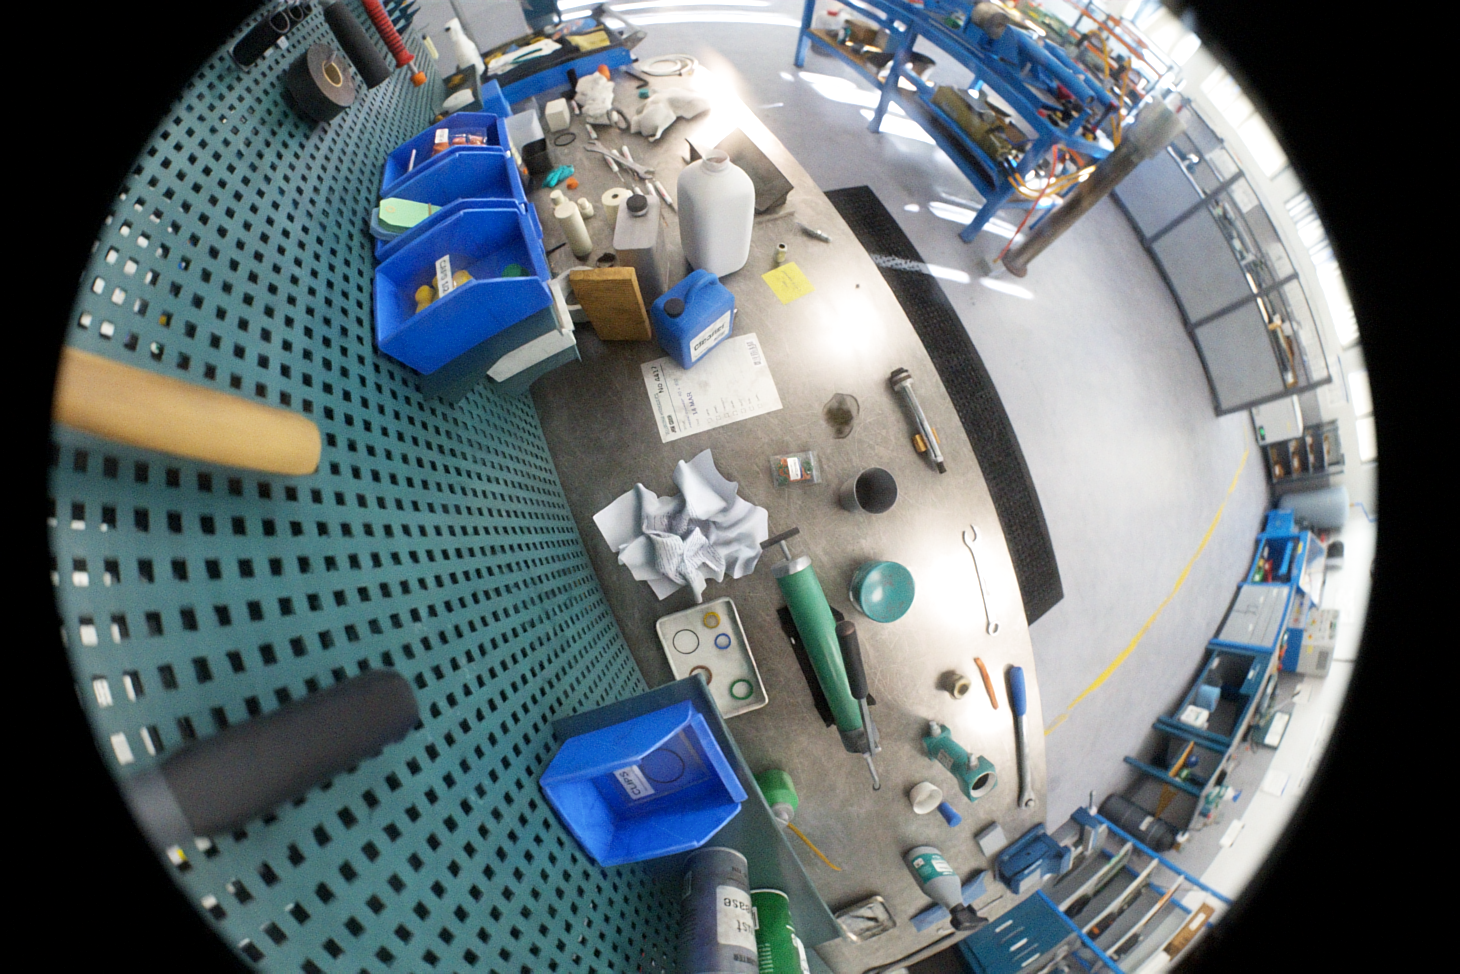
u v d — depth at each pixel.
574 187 0.725
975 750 0.626
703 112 0.753
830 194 1.700
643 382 0.685
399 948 0.055
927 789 0.587
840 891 0.594
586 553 0.653
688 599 0.655
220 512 0.090
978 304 1.658
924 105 1.354
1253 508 1.577
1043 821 0.597
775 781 0.585
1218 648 1.302
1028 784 0.591
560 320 0.523
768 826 0.306
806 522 0.666
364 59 0.142
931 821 0.610
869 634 0.650
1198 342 1.612
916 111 1.383
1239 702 0.772
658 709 0.318
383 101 0.255
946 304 1.648
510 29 0.679
